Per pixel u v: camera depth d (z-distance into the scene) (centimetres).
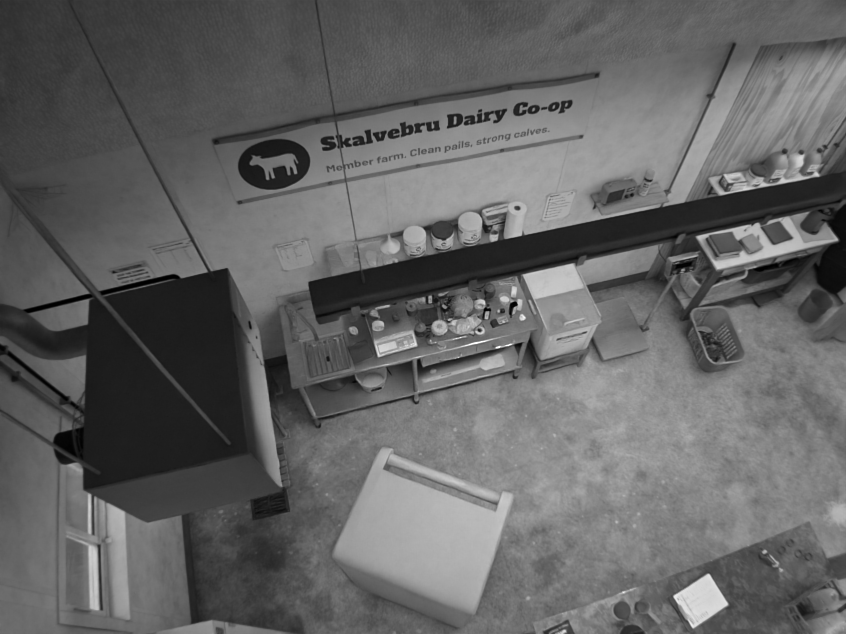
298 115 292.1
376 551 297.2
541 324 438.8
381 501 311.4
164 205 317.4
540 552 418.5
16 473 231.5
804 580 319.6
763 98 367.7
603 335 505.1
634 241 178.2
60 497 260.0
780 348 505.1
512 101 319.6
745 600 315.7
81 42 223.0
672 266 425.5
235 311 183.8
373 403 456.4
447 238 375.8
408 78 289.1
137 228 325.8
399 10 253.3
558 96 323.4
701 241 460.4
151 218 322.6
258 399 188.4
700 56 323.6
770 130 399.2
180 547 399.4
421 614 397.1
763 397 480.2
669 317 523.3
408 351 405.1
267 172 316.8
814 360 498.1
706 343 498.1
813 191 187.3
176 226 333.4
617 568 411.1
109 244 329.7
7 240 264.6
